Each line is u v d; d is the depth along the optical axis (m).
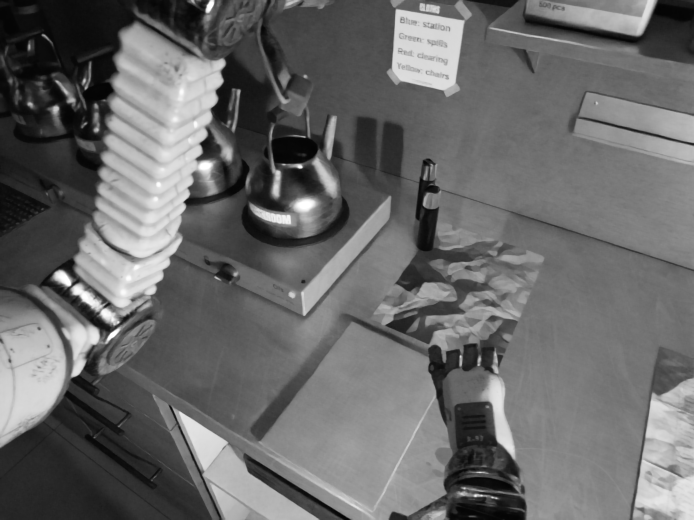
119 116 0.341
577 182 0.904
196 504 1.168
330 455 0.622
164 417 0.864
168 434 0.913
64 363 0.378
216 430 0.678
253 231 0.853
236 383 0.705
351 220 0.884
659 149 0.785
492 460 0.390
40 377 0.348
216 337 0.768
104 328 0.434
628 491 0.591
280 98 0.341
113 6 1.268
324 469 0.609
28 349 0.340
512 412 0.672
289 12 1.010
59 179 0.983
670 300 0.828
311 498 0.898
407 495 0.589
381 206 0.919
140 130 0.342
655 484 0.596
